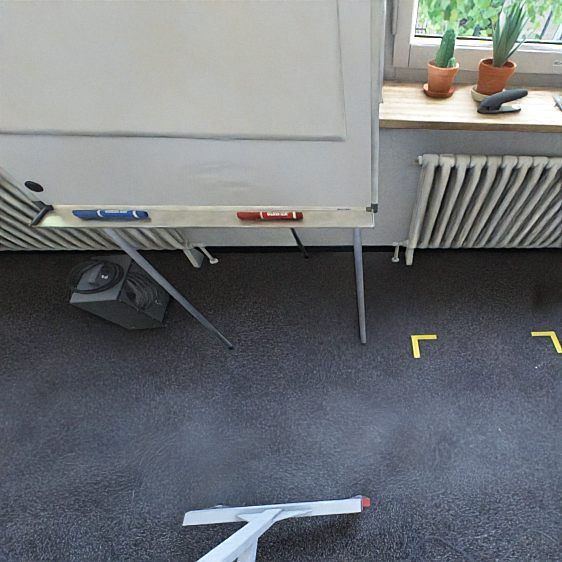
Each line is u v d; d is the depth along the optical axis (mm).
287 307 1431
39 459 1028
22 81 410
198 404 1159
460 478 1067
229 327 1353
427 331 1399
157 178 550
